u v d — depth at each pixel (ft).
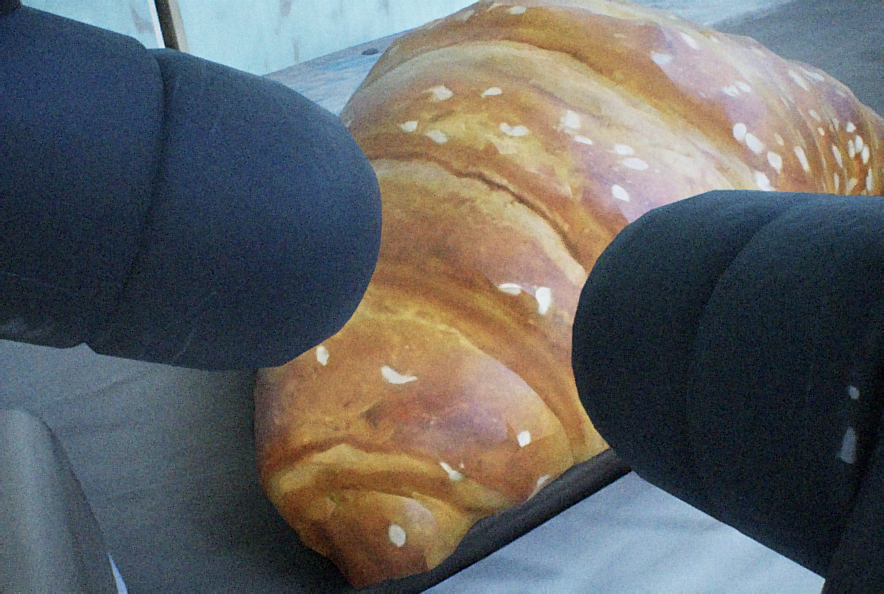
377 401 0.359
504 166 0.378
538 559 0.396
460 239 0.369
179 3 0.881
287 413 0.372
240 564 0.409
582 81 0.410
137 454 0.478
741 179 0.395
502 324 0.365
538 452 0.373
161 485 0.457
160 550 0.420
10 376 0.549
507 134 0.390
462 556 0.414
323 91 0.884
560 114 0.396
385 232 0.381
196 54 0.913
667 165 0.389
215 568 0.408
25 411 0.332
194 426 0.492
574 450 0.386
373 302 0.378
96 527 0.349
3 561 0.260
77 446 0.488
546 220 0.370
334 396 0.366
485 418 0.359
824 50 0.851
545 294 0.362
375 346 0.369
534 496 0.429
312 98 0.871
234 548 0.417
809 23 0.919
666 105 0.402
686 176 0.389
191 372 0.533
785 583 0.368
